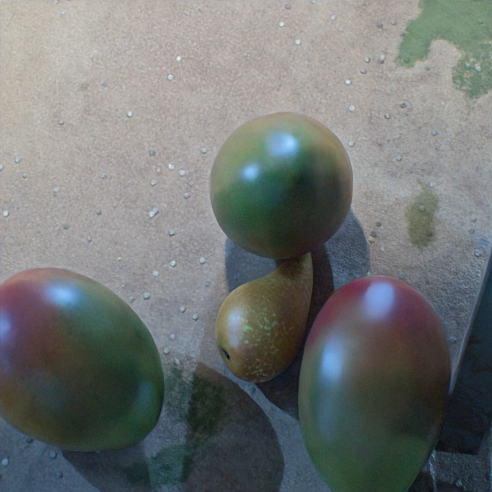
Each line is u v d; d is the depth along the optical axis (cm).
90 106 107.3
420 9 111.7
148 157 105.1
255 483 92.9
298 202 89.2
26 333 86.9
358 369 86.1
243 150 90.8
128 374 88.3
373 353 86.4
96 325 88.1
